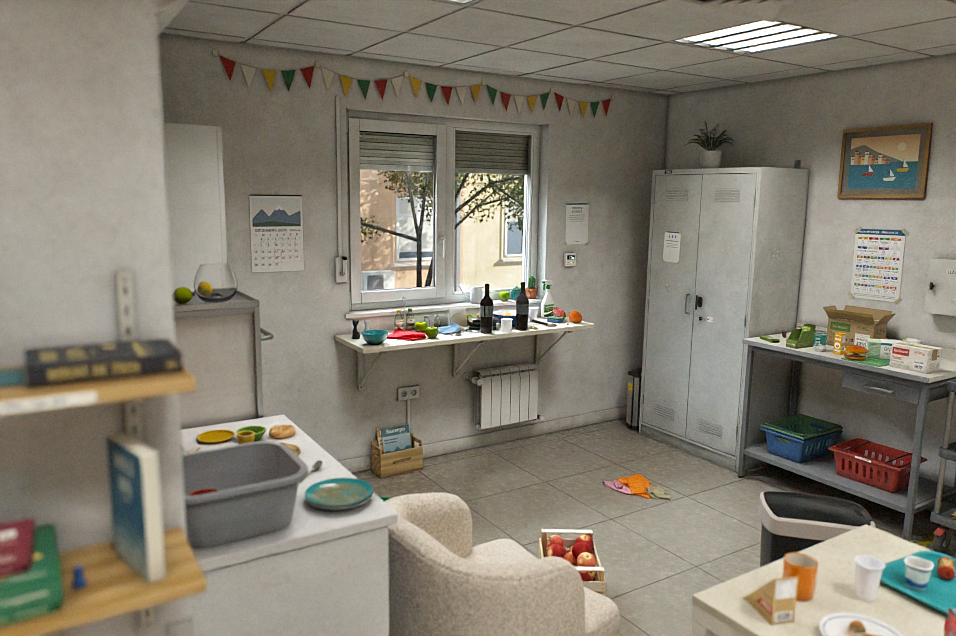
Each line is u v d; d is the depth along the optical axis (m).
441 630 2.059
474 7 3.070
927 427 4.102
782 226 4.520
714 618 1.803
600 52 3.950
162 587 1.012
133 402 1.134
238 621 1.758
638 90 5.327
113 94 1.067
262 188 4.015
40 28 1.008
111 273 1.101
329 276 4.301
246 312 2.675
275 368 4.208
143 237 1.118
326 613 1.884
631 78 4.801
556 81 4.956
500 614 2.022
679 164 5.505
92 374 0.954
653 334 5.194
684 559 3.528
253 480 2.026
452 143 4.720
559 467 4.705
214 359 2.653
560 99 4.996
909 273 4.123
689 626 2.975
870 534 2.207
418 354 4.705
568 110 5.057
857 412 4.450
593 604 2.384
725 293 4.627
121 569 1.059
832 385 4.577
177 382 0.971
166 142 3.181
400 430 4.665
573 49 3.881
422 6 3.042
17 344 1.050
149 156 1.105
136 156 1.096
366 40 3.732
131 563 1.059
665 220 5.014
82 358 0.967
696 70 4.461
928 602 1.796
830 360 3.956
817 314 4.628
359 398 4.526
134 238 1.111
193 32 3.597
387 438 4.608
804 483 4.497
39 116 1.023
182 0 1.564
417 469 4.632
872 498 3.846
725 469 4.711
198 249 3.319
